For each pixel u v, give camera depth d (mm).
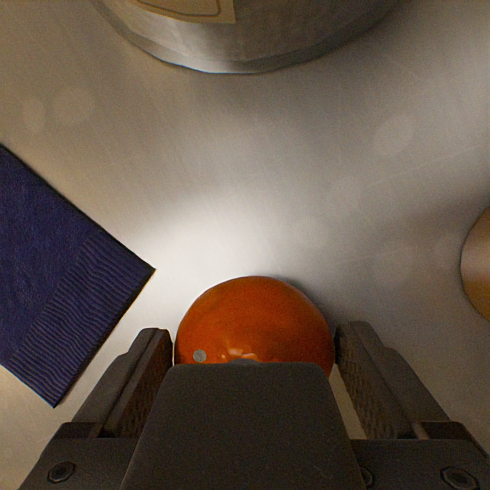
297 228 151
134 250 164
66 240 162
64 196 166
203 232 158
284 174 148
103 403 91
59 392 174
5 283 169
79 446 67
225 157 151
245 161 150
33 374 176
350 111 141
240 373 53
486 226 123
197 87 149
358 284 150
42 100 161
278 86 144
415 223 143
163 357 125
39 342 172
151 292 166
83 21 153
